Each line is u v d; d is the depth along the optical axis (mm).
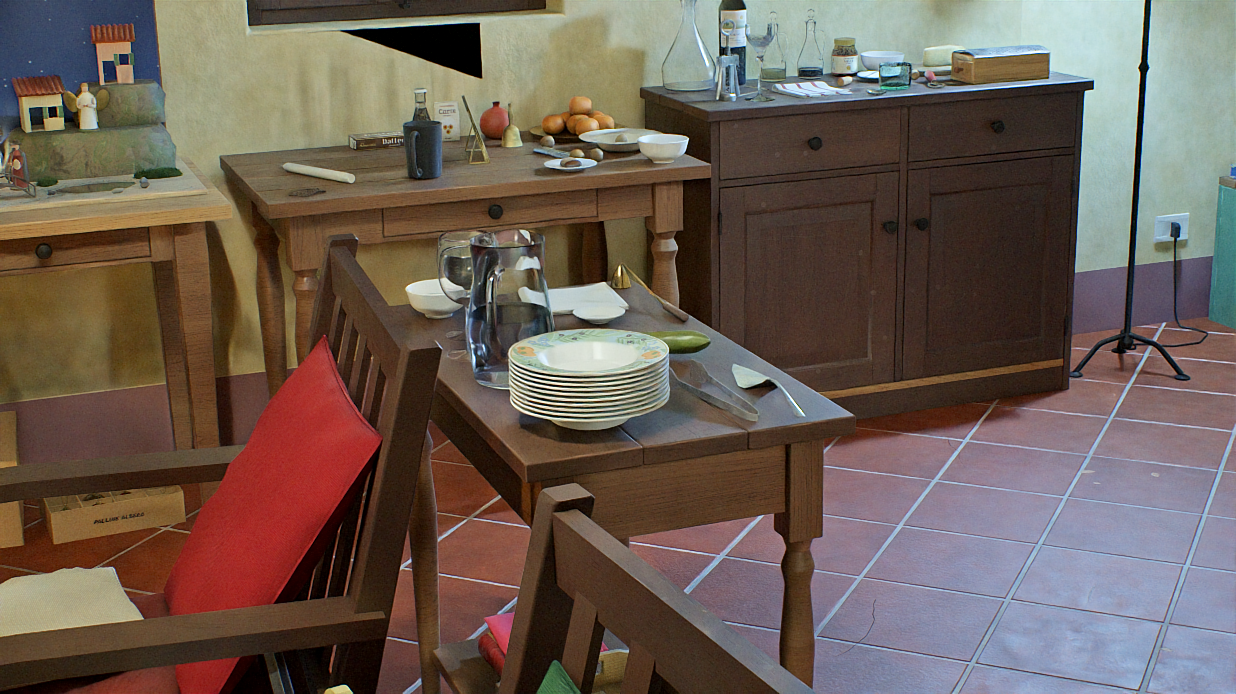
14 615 2470
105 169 4070
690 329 2732
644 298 2914
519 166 4165
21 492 2674
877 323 4676
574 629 1633
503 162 4218
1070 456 4435
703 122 4399
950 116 4595
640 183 4095
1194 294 5592
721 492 2331
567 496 1675
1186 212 5499
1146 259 5491
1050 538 3937
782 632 2436
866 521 4057
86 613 2492
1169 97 5367
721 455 2316
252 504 2401
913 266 4671
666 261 4236
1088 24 5201
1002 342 4835
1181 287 5567
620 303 2863
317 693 2389
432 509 2938
